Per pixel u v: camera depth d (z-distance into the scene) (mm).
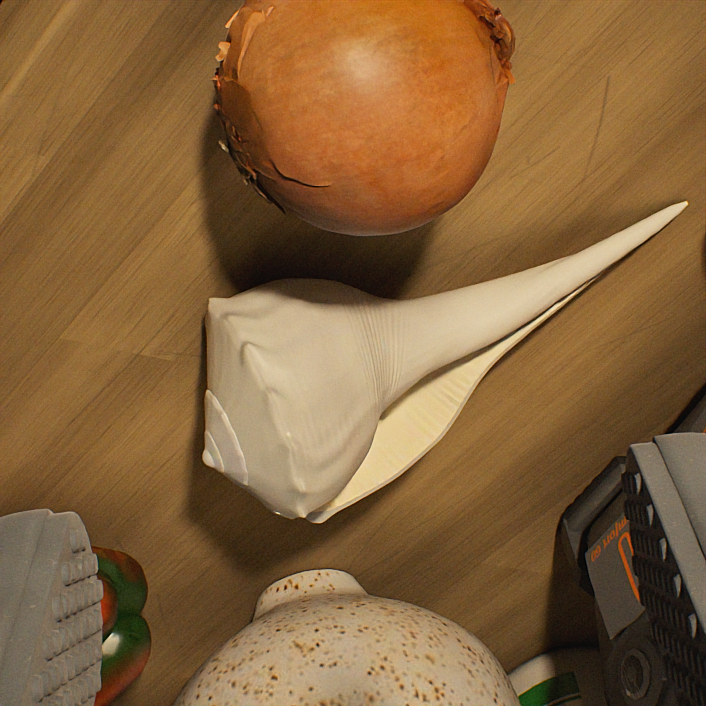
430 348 557
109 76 482
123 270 553
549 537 775
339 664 669
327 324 533
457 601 810
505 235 582
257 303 541
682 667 210
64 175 511
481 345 569
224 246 554
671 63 528
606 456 725
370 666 669
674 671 212
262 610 745
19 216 522
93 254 544
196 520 695
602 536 702
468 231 576
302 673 668
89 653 232
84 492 659
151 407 621
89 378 598
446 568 779
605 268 592
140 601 665
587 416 694
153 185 523
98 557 655
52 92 482
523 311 570
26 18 477
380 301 563
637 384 682
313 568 751
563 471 727
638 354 663
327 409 523
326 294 545
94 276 553
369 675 666
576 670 865
